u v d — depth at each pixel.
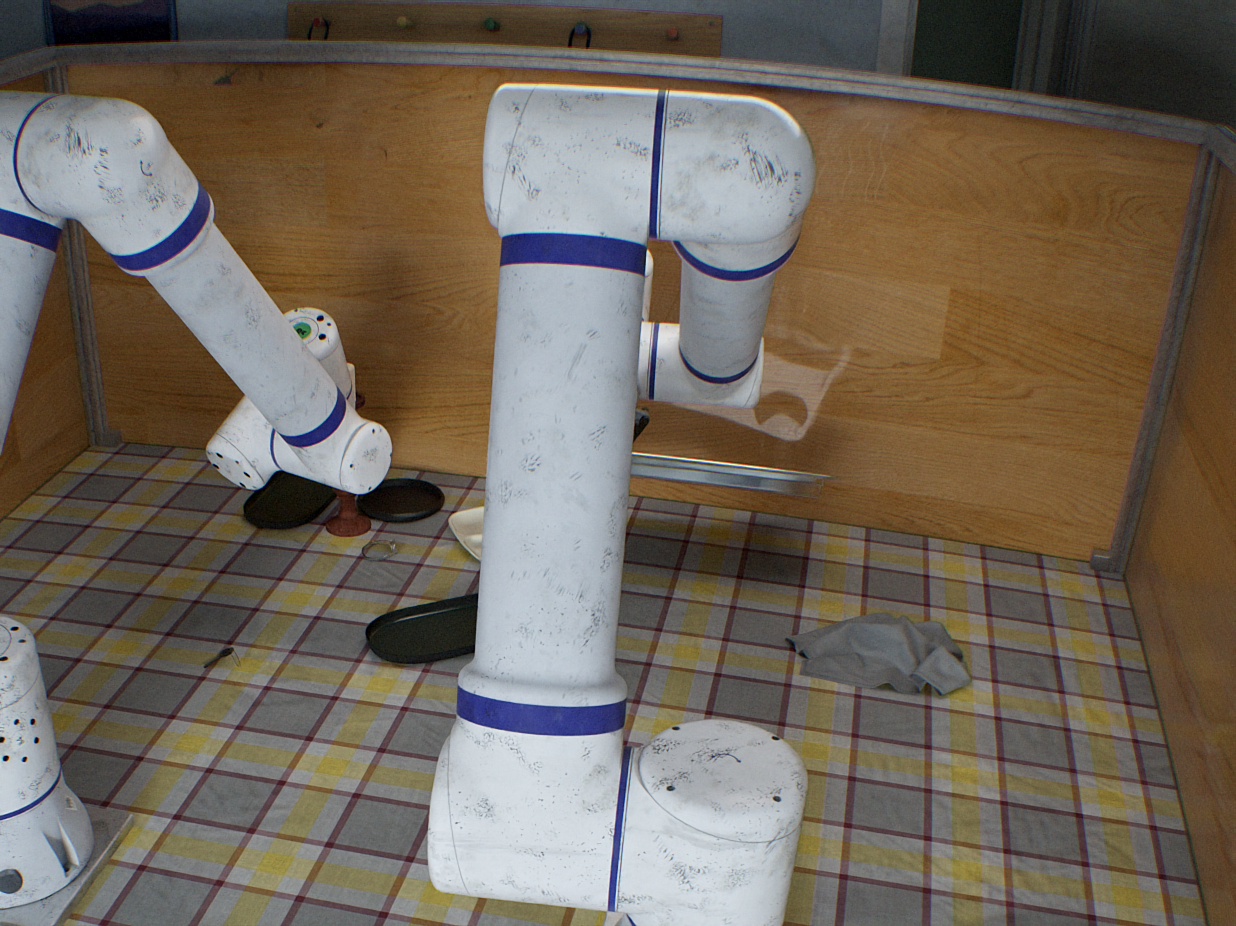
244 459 1.870
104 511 2.368
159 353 2.482
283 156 2.202
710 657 1.979
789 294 2.126
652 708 1.874
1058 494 2.191
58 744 1.807
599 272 1.149
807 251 2.077
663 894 1.265
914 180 1.966
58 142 1.314
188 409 2.537
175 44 2.101
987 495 2.228
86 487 2.450
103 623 2.059
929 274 2.044
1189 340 1.912
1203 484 1.777
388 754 1.789
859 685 1.919
